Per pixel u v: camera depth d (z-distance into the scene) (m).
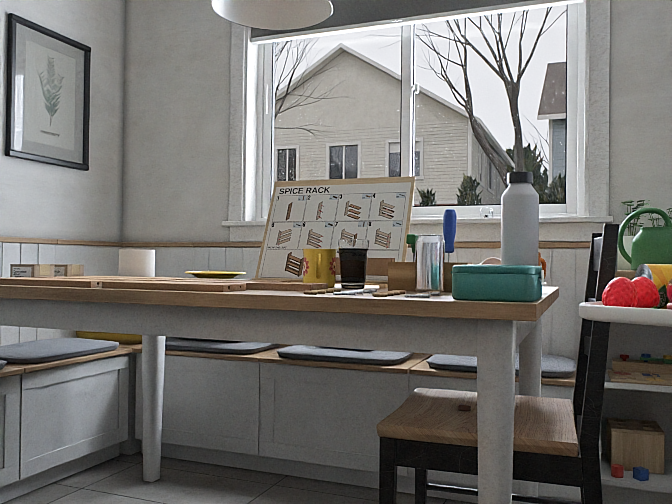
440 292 1.424
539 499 1.693
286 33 2.929
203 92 3.070
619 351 2.363
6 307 1.622
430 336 1.219
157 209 3.157
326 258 1.629
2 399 2.084
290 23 1.955
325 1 1.824
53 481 2.334
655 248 2.050
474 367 2.140
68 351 2.339
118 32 3.207
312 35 2.892
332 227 1.815
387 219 1.764
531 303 1.110
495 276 1.152
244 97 2.988
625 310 0.858
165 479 2.379
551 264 2.453
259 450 2.446
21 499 2.165
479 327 1.175
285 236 1.857
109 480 2.361
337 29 2.834
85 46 2.963
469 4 2.629
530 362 1.859
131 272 2.002
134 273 2.003
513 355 1.178
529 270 1.133
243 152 2.985
